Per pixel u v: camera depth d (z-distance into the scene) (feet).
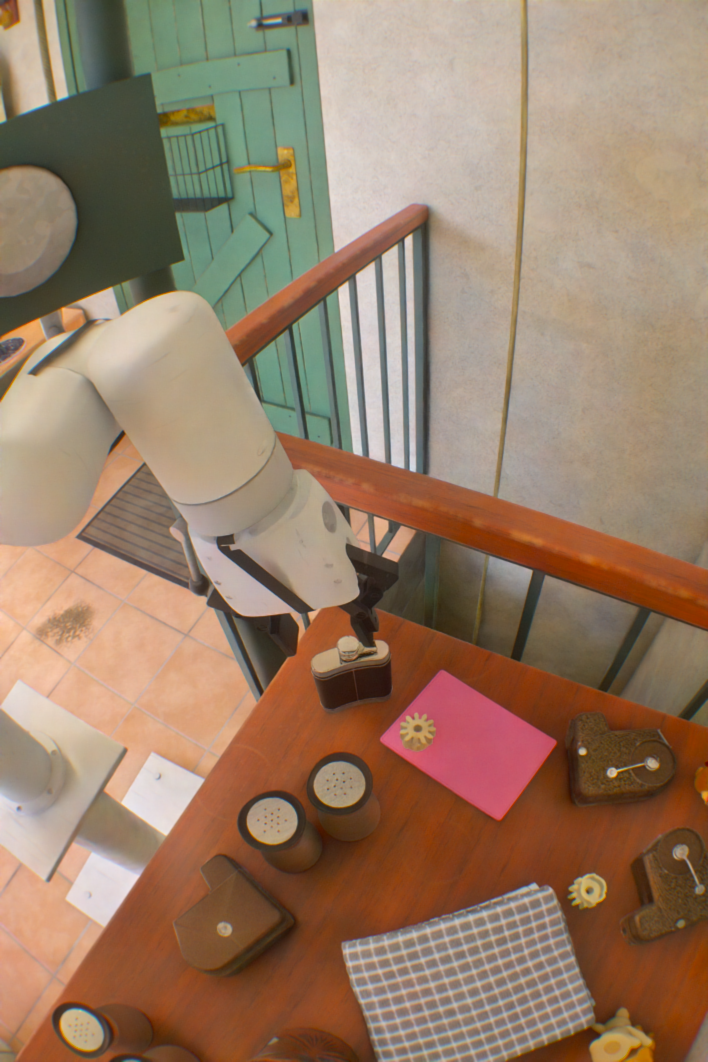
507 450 5.119
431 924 1.249
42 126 0.999
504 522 1.772
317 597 1.402
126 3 3.152
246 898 1.388
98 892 3.620
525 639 2.157
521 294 4.014
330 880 1.547
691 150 2.636
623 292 3.605
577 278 3.707
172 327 0.887
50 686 4.907
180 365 0.908
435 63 2.955
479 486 5.581
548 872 1.514
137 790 4.227
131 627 5.333
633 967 1.261
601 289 3.675
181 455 1.013
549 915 1.236
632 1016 1.147
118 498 6.474
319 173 3.972
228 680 4.942
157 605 5.492
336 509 1.354
